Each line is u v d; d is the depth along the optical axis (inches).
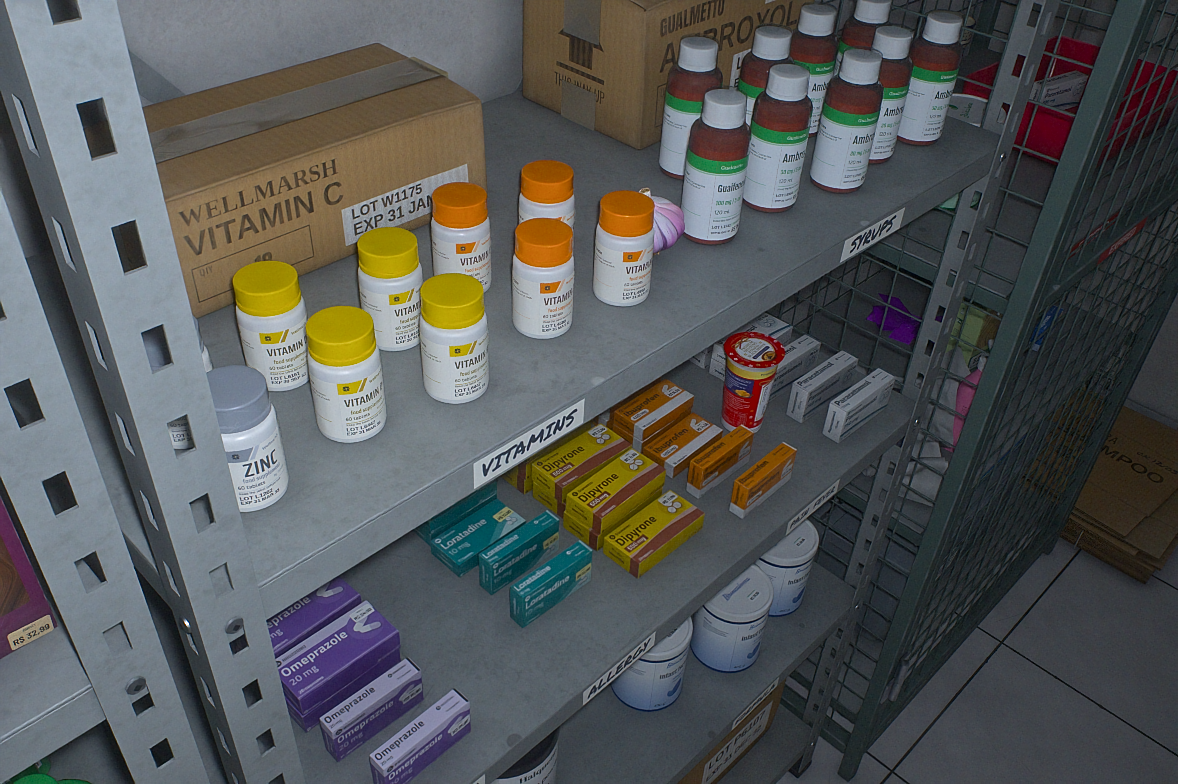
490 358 28.64
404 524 24.70
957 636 74.72
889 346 70.87
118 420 18.49
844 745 68.59
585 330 29.89
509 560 39.84
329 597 37.38
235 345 28.61
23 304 15.23
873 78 34.94
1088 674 77.99
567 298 28.94
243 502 23.39
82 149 14.77
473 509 42.90
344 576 40.62
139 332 16.87
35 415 25.97
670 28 37.35
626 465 43.58
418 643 38.27
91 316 16.69
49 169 14.87
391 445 25.66
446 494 25.35
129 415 17.70
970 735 73.40
